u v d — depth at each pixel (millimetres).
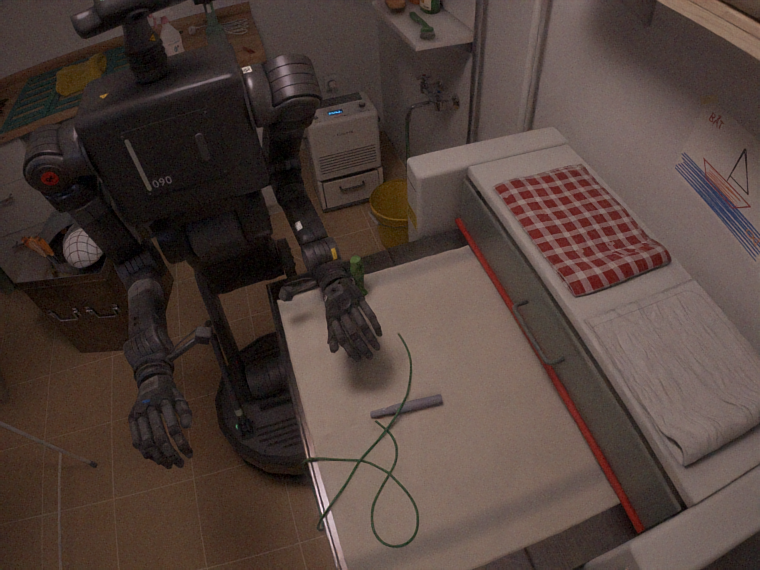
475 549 733
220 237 992
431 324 1022
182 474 1651
